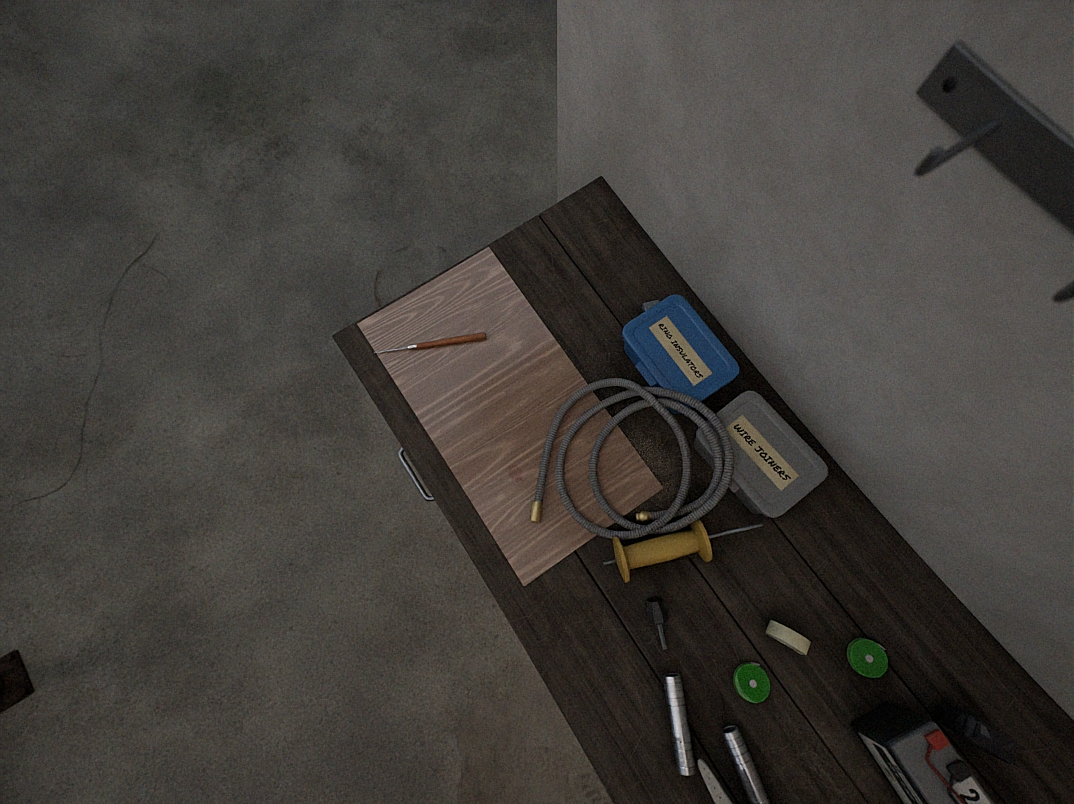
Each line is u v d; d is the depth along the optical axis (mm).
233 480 1760
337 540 1711
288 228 1984
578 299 971
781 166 650
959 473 693
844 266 652
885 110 519
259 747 1577
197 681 1620
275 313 1903
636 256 992
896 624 836
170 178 2027
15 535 1725
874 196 572
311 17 2200
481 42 2181
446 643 1635
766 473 818
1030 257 489
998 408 595
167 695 1613
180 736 1588
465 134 2083
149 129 2074
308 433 1797
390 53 2167
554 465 894
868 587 849
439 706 1595
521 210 2005
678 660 822
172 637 1649
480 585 1675
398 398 926
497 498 880
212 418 1810
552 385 928
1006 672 823
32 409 1819
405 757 1565
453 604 1662
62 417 1812
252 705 1602
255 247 1965
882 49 497
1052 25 409
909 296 602
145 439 1794
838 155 581
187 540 1715
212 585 1682
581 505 877
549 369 936
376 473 1763
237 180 2029
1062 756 800
